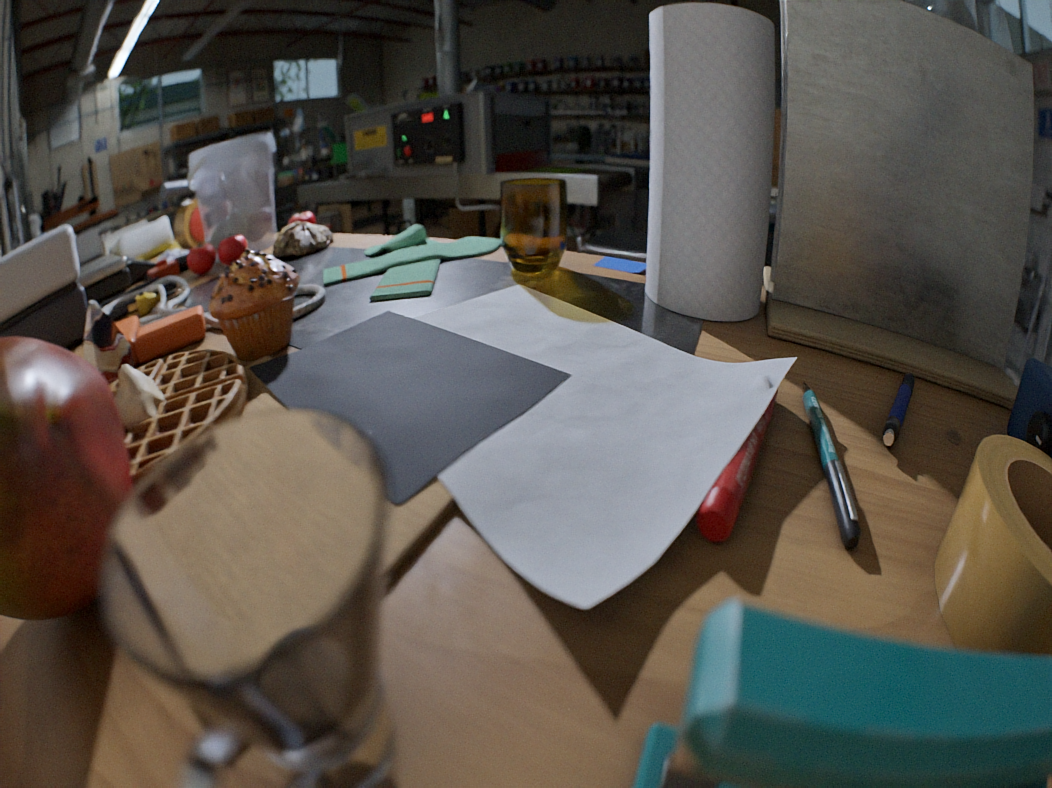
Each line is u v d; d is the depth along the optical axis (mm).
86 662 107
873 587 132
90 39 2444
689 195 344
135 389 224
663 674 126
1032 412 137
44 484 86
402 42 9014
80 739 80
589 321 373
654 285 406
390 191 2586
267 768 98
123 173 4954
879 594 128
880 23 231
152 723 99
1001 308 229
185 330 378
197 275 677
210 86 6025
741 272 351
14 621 104
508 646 140
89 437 115
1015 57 139
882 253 303
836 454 190
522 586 162
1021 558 67
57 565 92
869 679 53
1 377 73
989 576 83
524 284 466
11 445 72
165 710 104
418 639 143
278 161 7746
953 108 212
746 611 71
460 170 2232
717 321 370
